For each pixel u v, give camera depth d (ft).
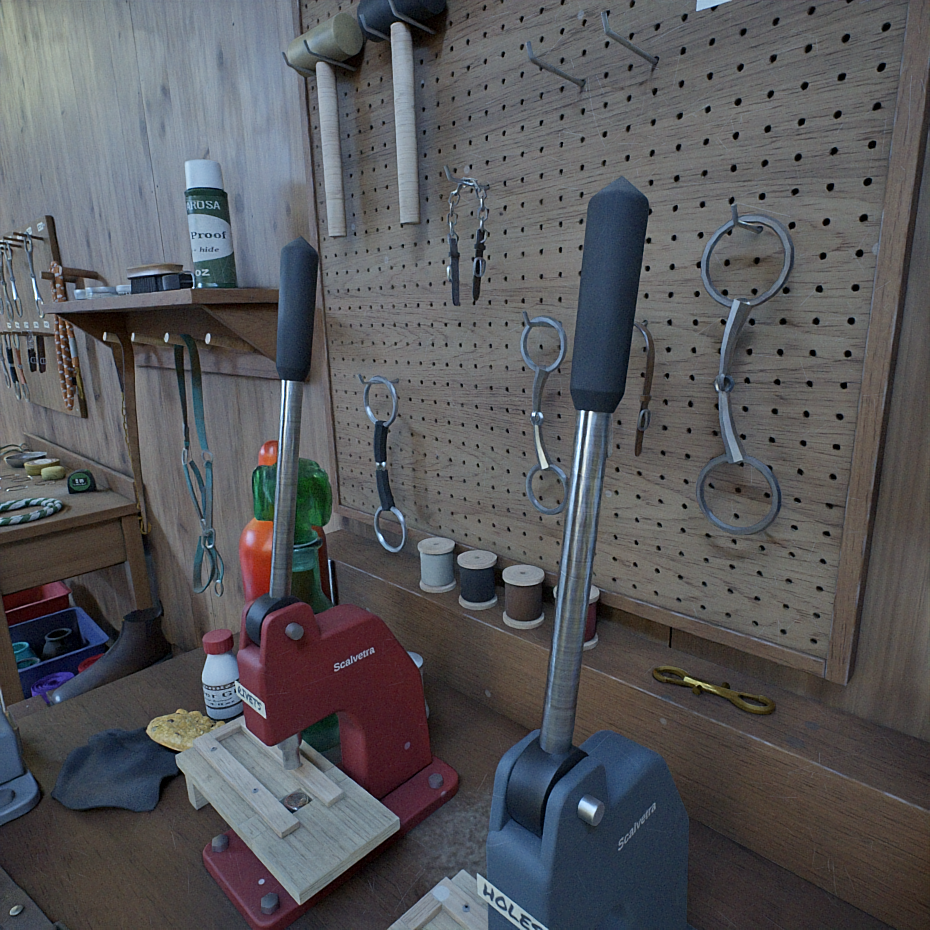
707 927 1.644
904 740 1.760
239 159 3.649
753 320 1.868
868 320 1.608
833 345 1.673
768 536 1.890
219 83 3.641
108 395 6.093
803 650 1.884
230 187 3.781
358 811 1.821
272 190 3.471
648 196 1.942
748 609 1.978
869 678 1.839
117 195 4.980
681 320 1.946
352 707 1.884
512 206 2.301
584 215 2.106
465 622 2.572
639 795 1.222
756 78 1.676
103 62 4.674
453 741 2.383
